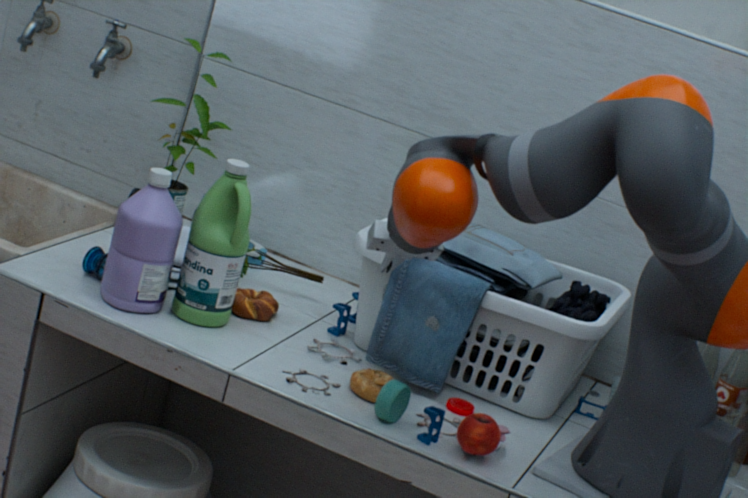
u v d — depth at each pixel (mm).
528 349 2507
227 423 3171
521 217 2048
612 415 2323
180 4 3093
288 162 2993
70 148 3267
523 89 2777
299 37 2929
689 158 1866
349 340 2680
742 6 2596
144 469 2638
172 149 2918
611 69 2706
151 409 3149
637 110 1917
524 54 2763
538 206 2015
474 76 2809
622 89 1978
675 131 1876
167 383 3182
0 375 2574
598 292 2665
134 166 3213
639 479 2270
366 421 2349
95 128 3232
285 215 3019
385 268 2438
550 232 2813
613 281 2750
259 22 2955
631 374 2299
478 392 2575
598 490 2296
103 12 3167
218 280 2514
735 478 2539
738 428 2316
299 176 2990
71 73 3228
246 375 2393
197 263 2507
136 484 2553
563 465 2356
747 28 2601
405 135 2886
